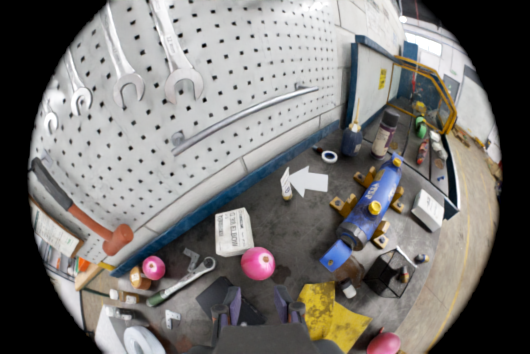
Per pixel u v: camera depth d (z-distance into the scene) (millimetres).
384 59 455
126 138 167
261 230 344
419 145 481
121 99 103
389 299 141
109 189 176
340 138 538
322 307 186
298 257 279
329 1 156
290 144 512
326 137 558
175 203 347
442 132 477
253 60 233
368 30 324
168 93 149
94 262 164
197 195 385
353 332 122
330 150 497
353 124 376
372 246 244
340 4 180
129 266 273
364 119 679
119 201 205
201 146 290
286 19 184
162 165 273
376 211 189
